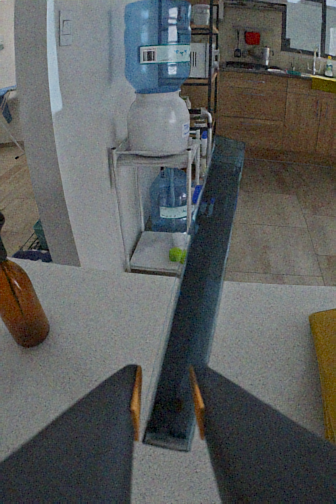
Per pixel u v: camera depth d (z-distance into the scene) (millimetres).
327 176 2793
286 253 1801
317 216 2164
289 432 56
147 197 1890
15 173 2841
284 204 2294
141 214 1668
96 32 869
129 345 384
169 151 1152
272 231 1990
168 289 475
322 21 2585
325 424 280
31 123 744
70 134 855
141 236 1692
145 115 1108
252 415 66
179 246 1624
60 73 720
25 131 758
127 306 442
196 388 86
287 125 2748
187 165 1170
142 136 1152
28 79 668
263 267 1696
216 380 91
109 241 1294
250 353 378
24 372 327
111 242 1319
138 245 1624
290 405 312
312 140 2796
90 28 818
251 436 56
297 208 2250
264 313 436
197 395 81
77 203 964
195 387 87
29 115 730
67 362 351
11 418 266
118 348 379
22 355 349
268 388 334
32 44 609
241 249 1829
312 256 1779
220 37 2802
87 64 869
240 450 51
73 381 329
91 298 451
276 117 2718
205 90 2645
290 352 377
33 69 652
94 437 53
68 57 739
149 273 1641
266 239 1916
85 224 1041
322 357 323
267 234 1961
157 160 1187
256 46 2754
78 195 966
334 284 1576
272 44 2782
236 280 1609
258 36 2700
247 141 2886
